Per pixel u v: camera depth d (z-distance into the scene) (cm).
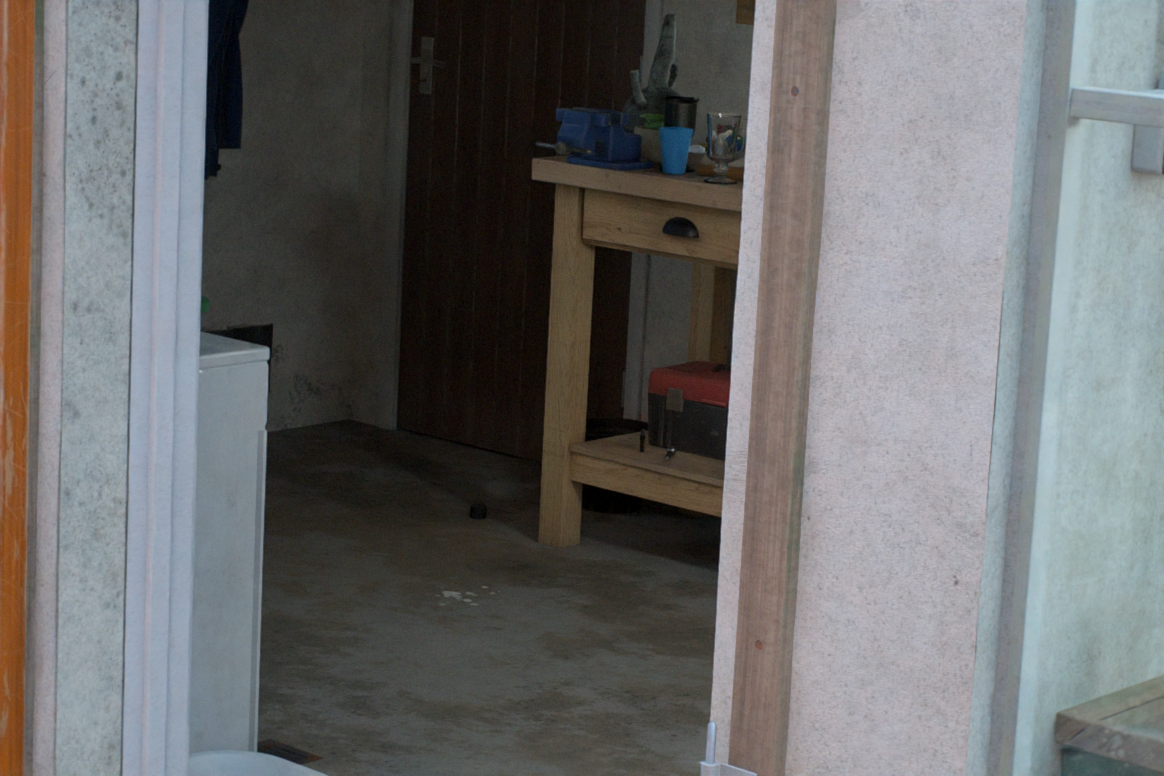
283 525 665.5
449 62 750.5
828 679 253.9
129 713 339.6
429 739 513.2
